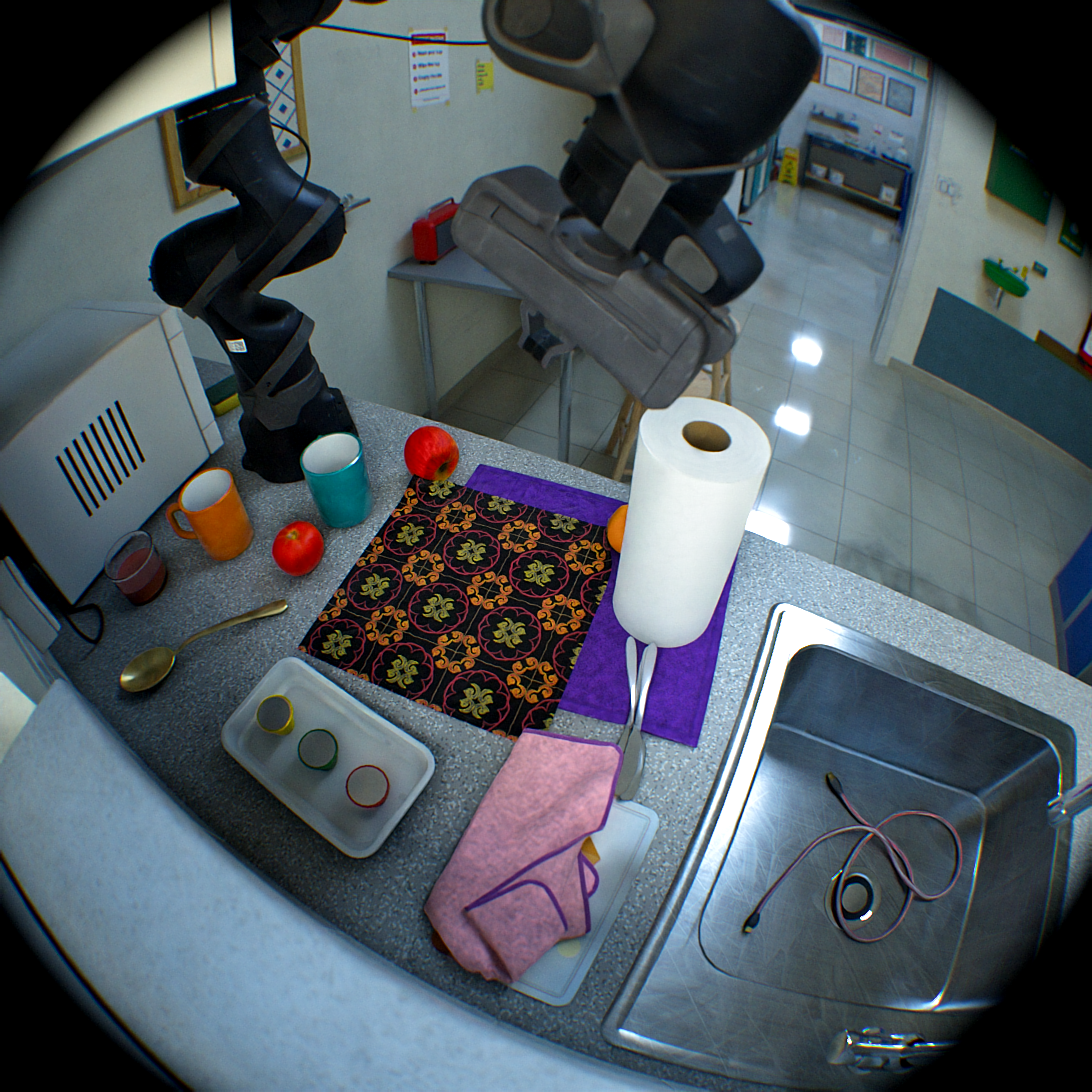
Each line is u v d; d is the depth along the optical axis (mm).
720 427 468
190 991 168
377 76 1171
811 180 6276
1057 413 2231
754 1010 361
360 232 1482
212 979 175
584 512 723
